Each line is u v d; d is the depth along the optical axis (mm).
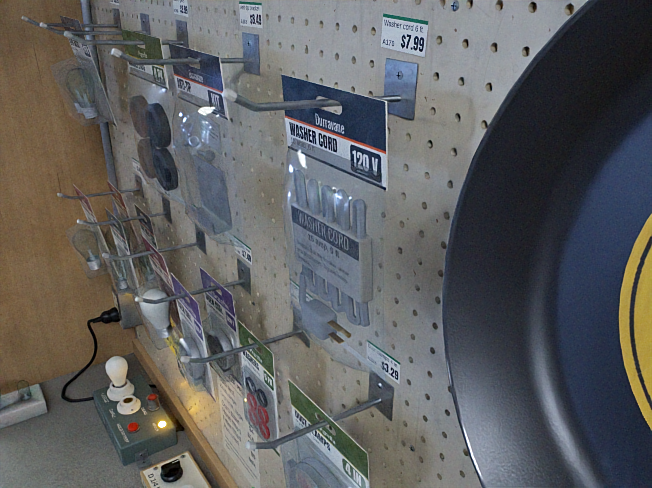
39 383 1416
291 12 569
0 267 1316
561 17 338
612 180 250
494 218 265
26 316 1390
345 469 562
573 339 272
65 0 1197
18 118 1228
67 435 1259
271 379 668
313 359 707
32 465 1182
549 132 246
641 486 251
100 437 1255
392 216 513
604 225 255
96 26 1015
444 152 442
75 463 1188
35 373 1454
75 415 1316
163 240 1118
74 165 1326
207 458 1165
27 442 1239
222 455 1129
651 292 240
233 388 978
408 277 515
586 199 260
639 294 245
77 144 1313
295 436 543
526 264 277
